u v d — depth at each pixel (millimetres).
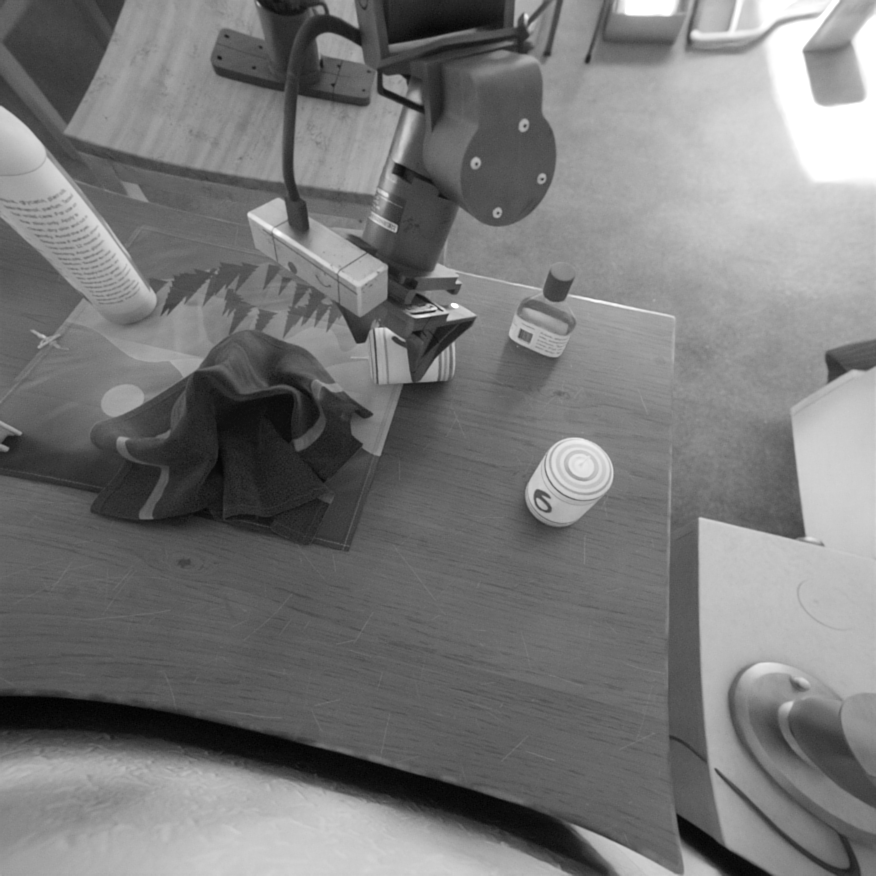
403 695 362
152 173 620
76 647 367
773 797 614
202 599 384
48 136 1849
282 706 355
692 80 2246
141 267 526
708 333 1644
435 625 384
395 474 438
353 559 403
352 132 649
